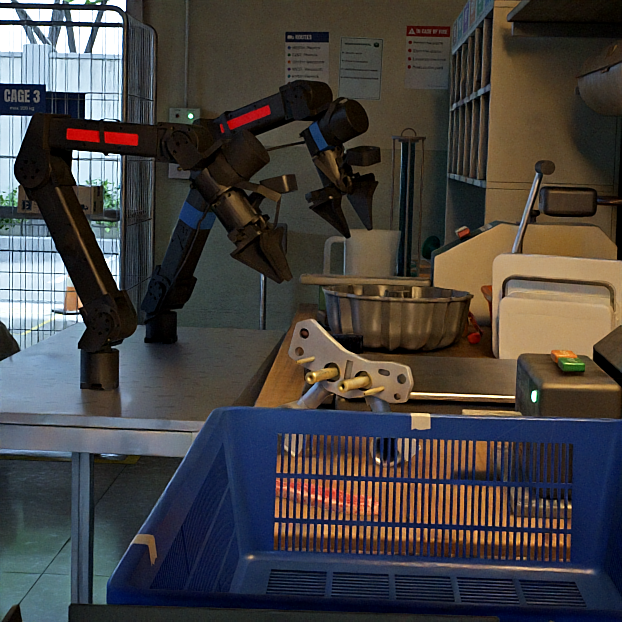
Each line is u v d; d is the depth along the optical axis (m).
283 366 2.085
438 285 2.646
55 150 2.085
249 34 6.421
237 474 1.087
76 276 2.067
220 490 1.003
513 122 3.116
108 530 4.178
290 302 6.555
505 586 1.034
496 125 3.119
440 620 0.490
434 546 1.081
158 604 0.627
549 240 2.626
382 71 6.410
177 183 6.517
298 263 6.532
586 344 2.055
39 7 4.959
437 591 1.017
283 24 6.408
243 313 6.572
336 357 1.454
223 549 0.983
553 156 3.120
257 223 2.000
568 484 1.078
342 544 1.084
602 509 1.075
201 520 0.898
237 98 6.457
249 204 1.976
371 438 1.575
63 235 2.066
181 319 6.590
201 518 0.897
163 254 6.559
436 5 6.363
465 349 2.322
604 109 2.407
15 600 3.515
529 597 1.011
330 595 1.000
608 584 1.036
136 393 2.050
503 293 2.119
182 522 0.820
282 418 1.091
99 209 5.283
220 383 2.158
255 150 1.958
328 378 1.440
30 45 15.382
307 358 1.452
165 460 5.136
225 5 6.411
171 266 2.541
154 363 2.340
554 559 1.119
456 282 2.644
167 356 2.423
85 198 5.151
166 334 2.578
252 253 1.967
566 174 3.124
